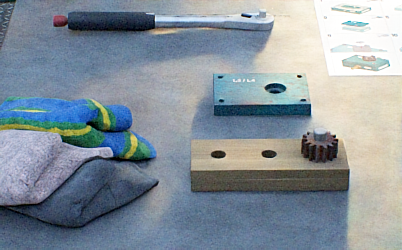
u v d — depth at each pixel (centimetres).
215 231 119.7
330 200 124.3
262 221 121.1
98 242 118.3
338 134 136.0
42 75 149.2
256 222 121.0
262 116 139.7
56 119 126.6
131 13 158.7
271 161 125.9
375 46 155.2
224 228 120.1
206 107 141.7
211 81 147.4
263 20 159.4
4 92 145.4
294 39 157.3
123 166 128.0
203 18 159.3
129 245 117.8
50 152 119.9
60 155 122.1
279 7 166.1
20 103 137.4
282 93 141.3
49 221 119.9
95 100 143.4
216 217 121.8
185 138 135.5
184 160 131.4
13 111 129.9
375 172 128.9
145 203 124.2
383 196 124.9
